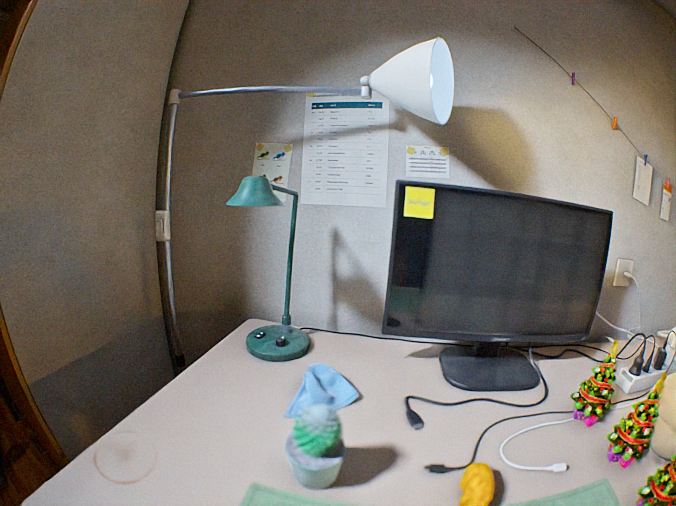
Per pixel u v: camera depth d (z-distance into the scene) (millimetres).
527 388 422
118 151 576
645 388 300
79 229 484
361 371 523
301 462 238
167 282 591
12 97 212
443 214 469
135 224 682
